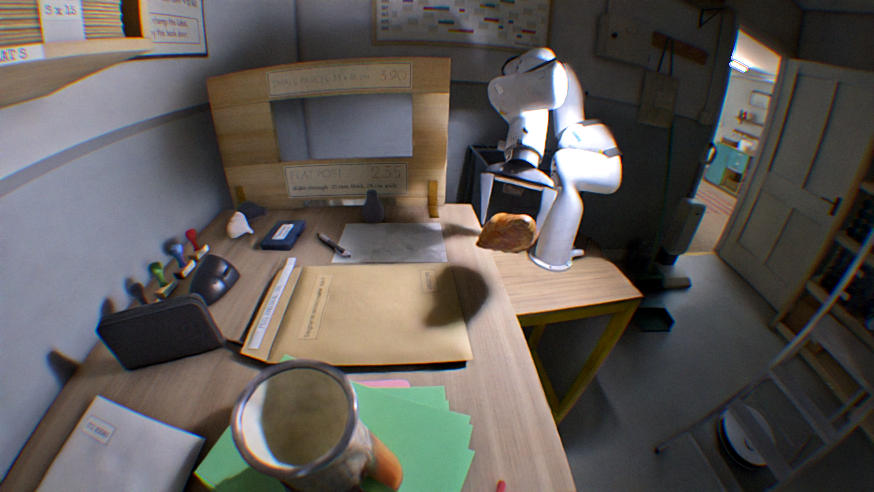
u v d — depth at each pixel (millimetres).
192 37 559
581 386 882
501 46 1346
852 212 912
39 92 189
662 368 1284
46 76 149
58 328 277
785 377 547
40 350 236
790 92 1243
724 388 1098
